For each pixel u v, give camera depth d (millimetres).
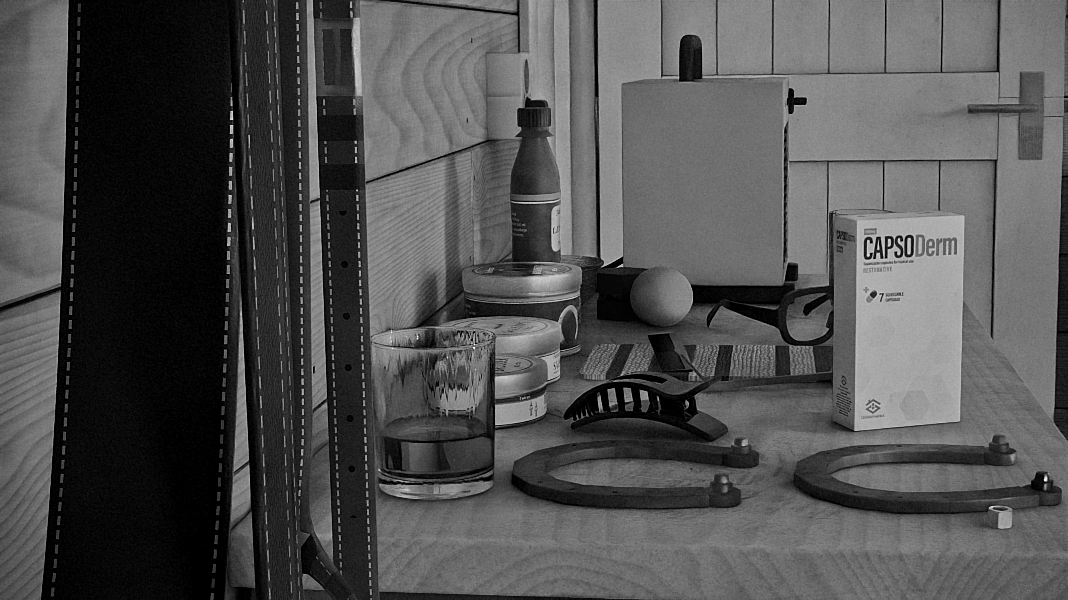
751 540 920
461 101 1684
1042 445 1123
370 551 806
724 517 966
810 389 1318
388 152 1365
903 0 2827
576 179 2966
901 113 2845
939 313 1178
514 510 988
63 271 533
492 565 933
